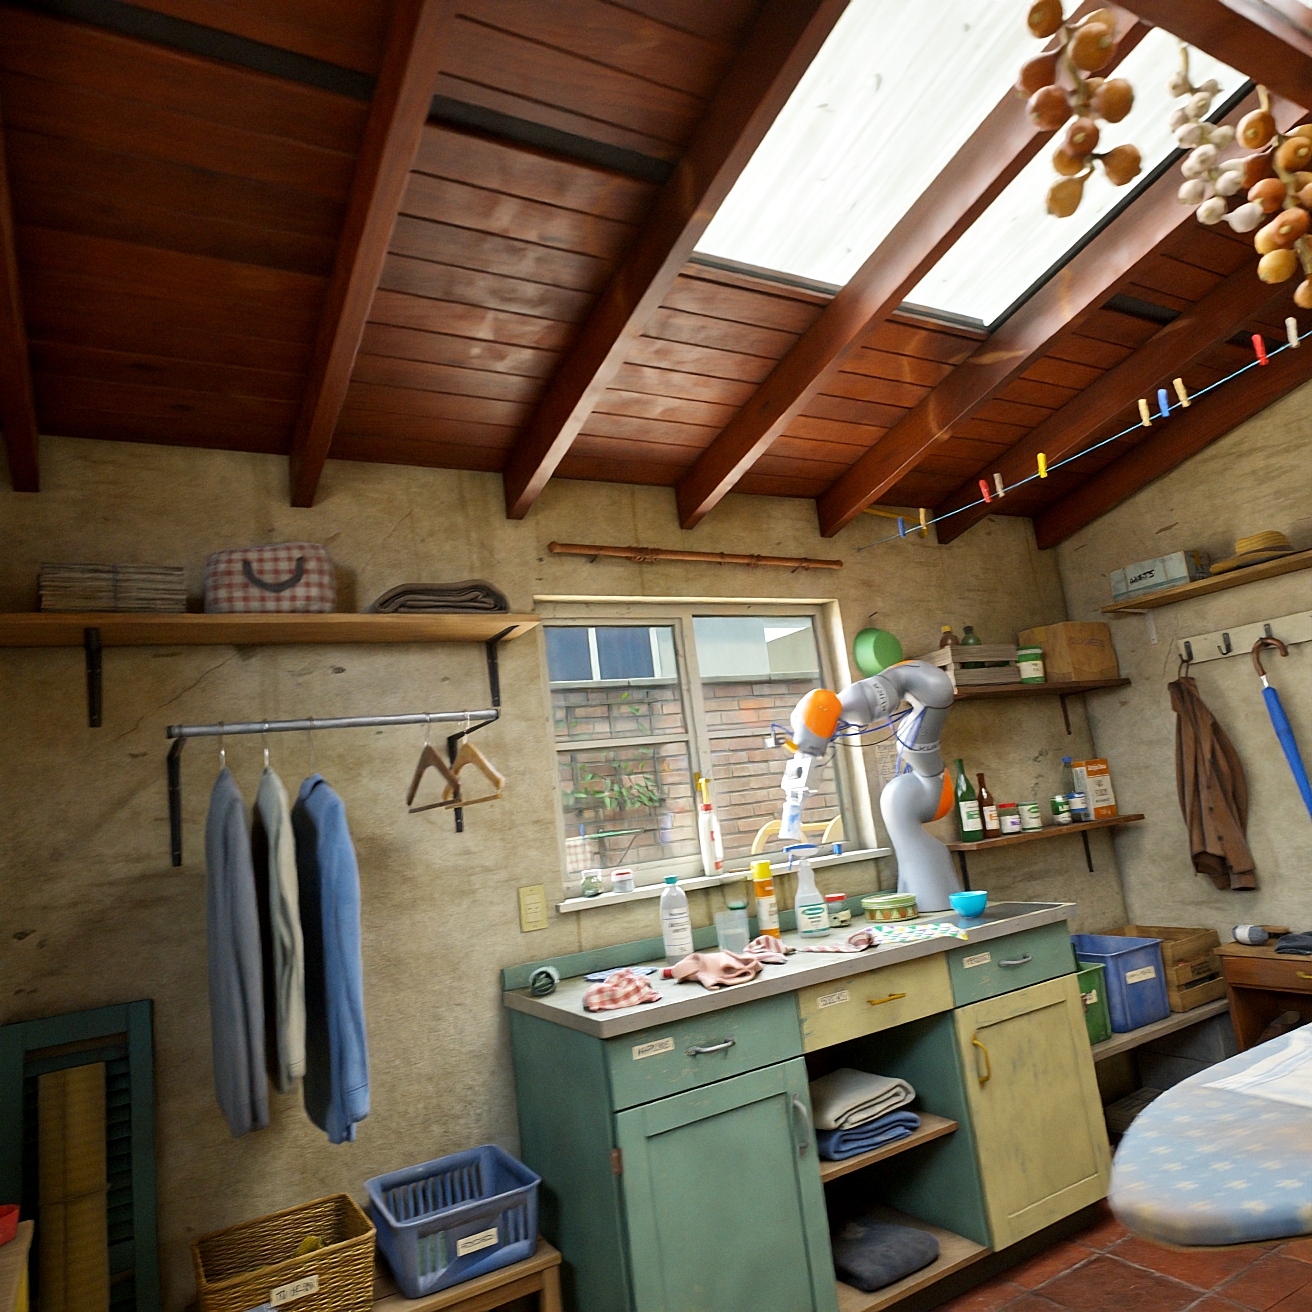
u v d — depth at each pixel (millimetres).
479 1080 2392
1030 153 1914
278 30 1494
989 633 3724
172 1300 1985
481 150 1775
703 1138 2053
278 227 1828
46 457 2193
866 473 3165
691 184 1859
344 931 1803
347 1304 1843
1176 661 3599
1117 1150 3143
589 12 1582
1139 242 2314
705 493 2930
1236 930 3226
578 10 1574
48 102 1513
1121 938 3401
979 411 3092
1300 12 1678
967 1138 2444
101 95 1524
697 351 2472
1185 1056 3426
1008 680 3375
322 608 2226
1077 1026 2696
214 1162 2073
